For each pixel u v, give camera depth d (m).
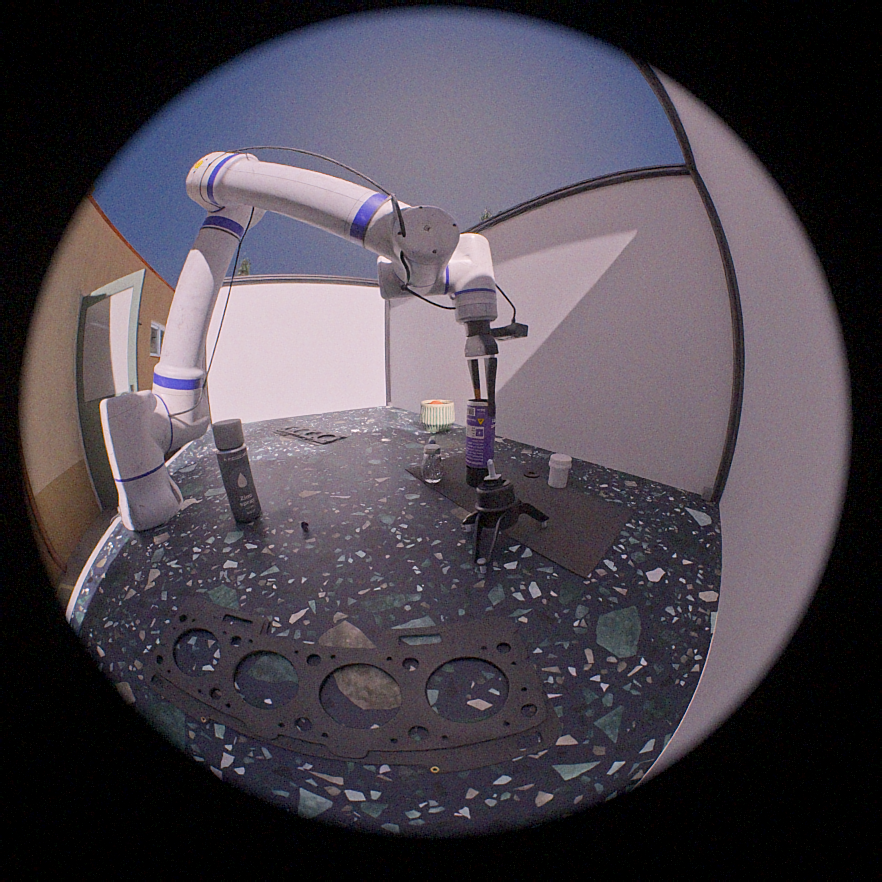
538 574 0.300
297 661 0.152
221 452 0.354
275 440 0.956
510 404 0.951
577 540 0.356
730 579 0.126
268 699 0.098
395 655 0.182
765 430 0.145
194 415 0.468
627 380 0.570
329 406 1.627
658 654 0.116
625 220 0.435
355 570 0.316
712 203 0.170
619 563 0.284
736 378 0.285
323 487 0.572
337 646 0.189
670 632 0.134
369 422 1.298
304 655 0.162
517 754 0.065
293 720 0.083
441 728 0.101
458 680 0.157
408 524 0.440
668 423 0.480
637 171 0.307
